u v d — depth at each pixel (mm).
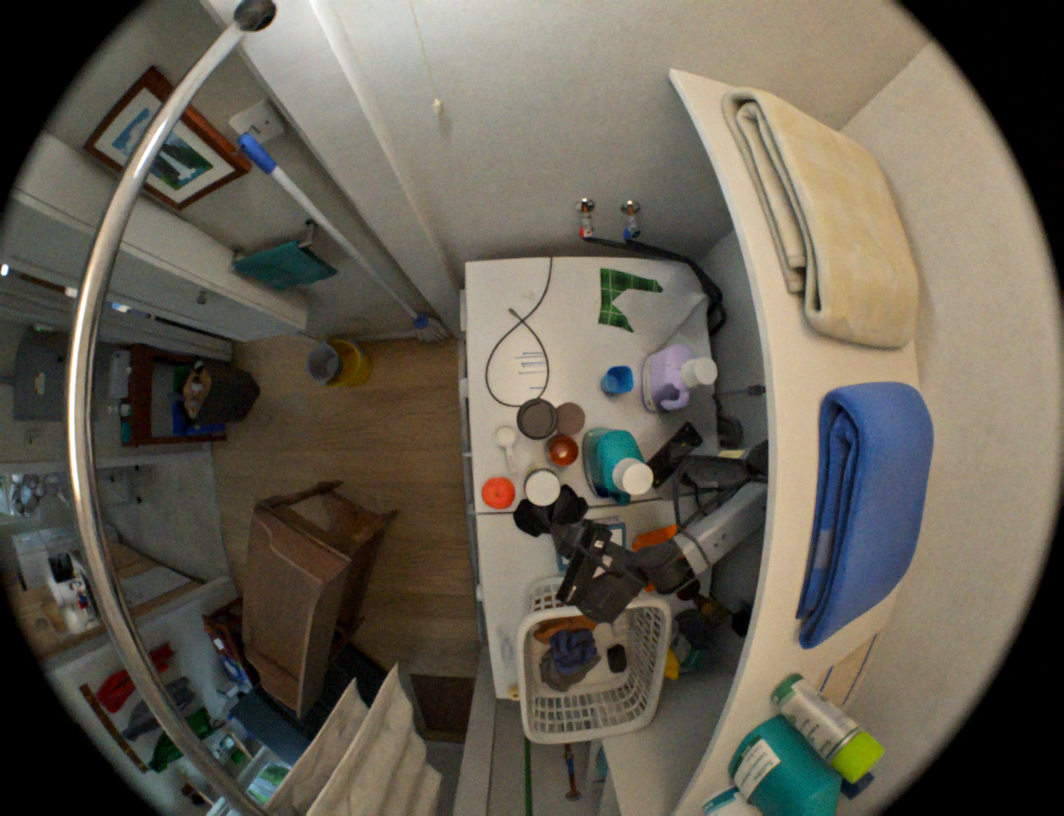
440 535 1792
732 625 723
